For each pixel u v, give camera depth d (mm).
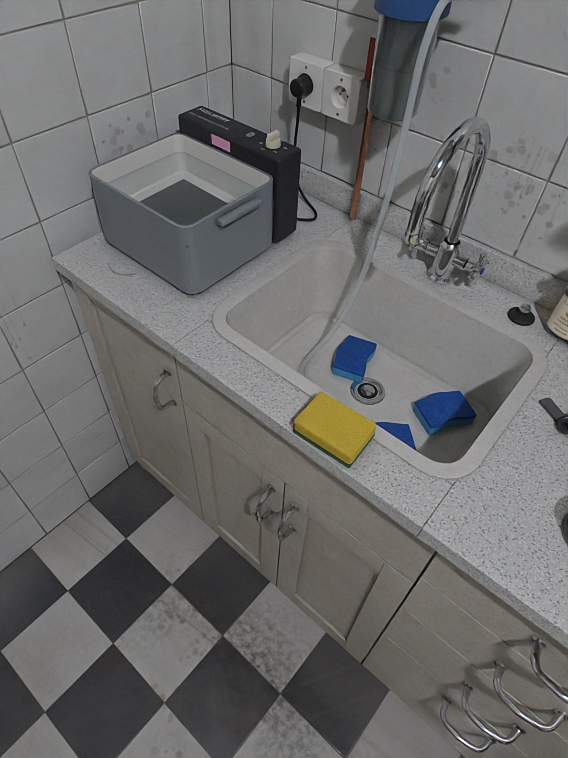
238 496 1186
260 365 857
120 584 1456
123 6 910
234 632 1385
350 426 739
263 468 976
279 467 925
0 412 1169
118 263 1019
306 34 998
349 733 1248
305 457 836
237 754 1214
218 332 901
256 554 1352
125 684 1299
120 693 1286
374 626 1060
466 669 887
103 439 1514
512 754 964
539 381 855
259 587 1463
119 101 997
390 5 740
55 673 1309
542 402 824
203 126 1013
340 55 976
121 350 1150
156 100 1059
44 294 1097
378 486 719
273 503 1044
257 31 1066
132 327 1010
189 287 940
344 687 1310
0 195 916
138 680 1305
